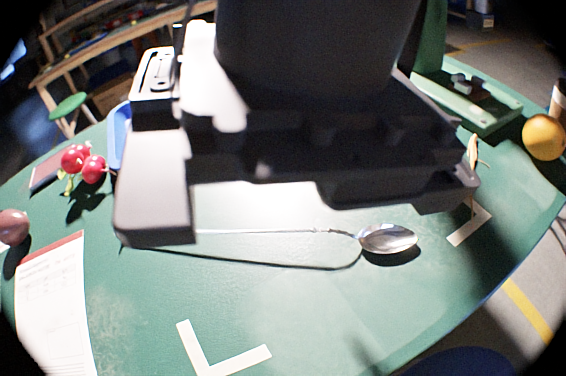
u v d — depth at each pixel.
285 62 0.064
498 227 0.232
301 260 0.246
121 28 1.683
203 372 0.185
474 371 0.349
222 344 0.202
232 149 0.060
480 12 0.254
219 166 0.061
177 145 0.084
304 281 0.232
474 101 0.343
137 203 0.068
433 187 0.081
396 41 0.064
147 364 0.191
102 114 2.208
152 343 0.205
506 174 0.273
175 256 0.265
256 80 0.070
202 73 0.070
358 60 0.063
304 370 0.180
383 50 0.064
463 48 2.342
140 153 0.079
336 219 0.271
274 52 0.062
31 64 4.580
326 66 0.064
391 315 0.200
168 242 0.070
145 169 0.076
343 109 0.069
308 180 0.061
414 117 0.074
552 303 0.705
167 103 0.091
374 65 0.067
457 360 0.375
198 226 0.287
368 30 0.057
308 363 0.184
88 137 0.470
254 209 0.293
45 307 0.228
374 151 0.068
